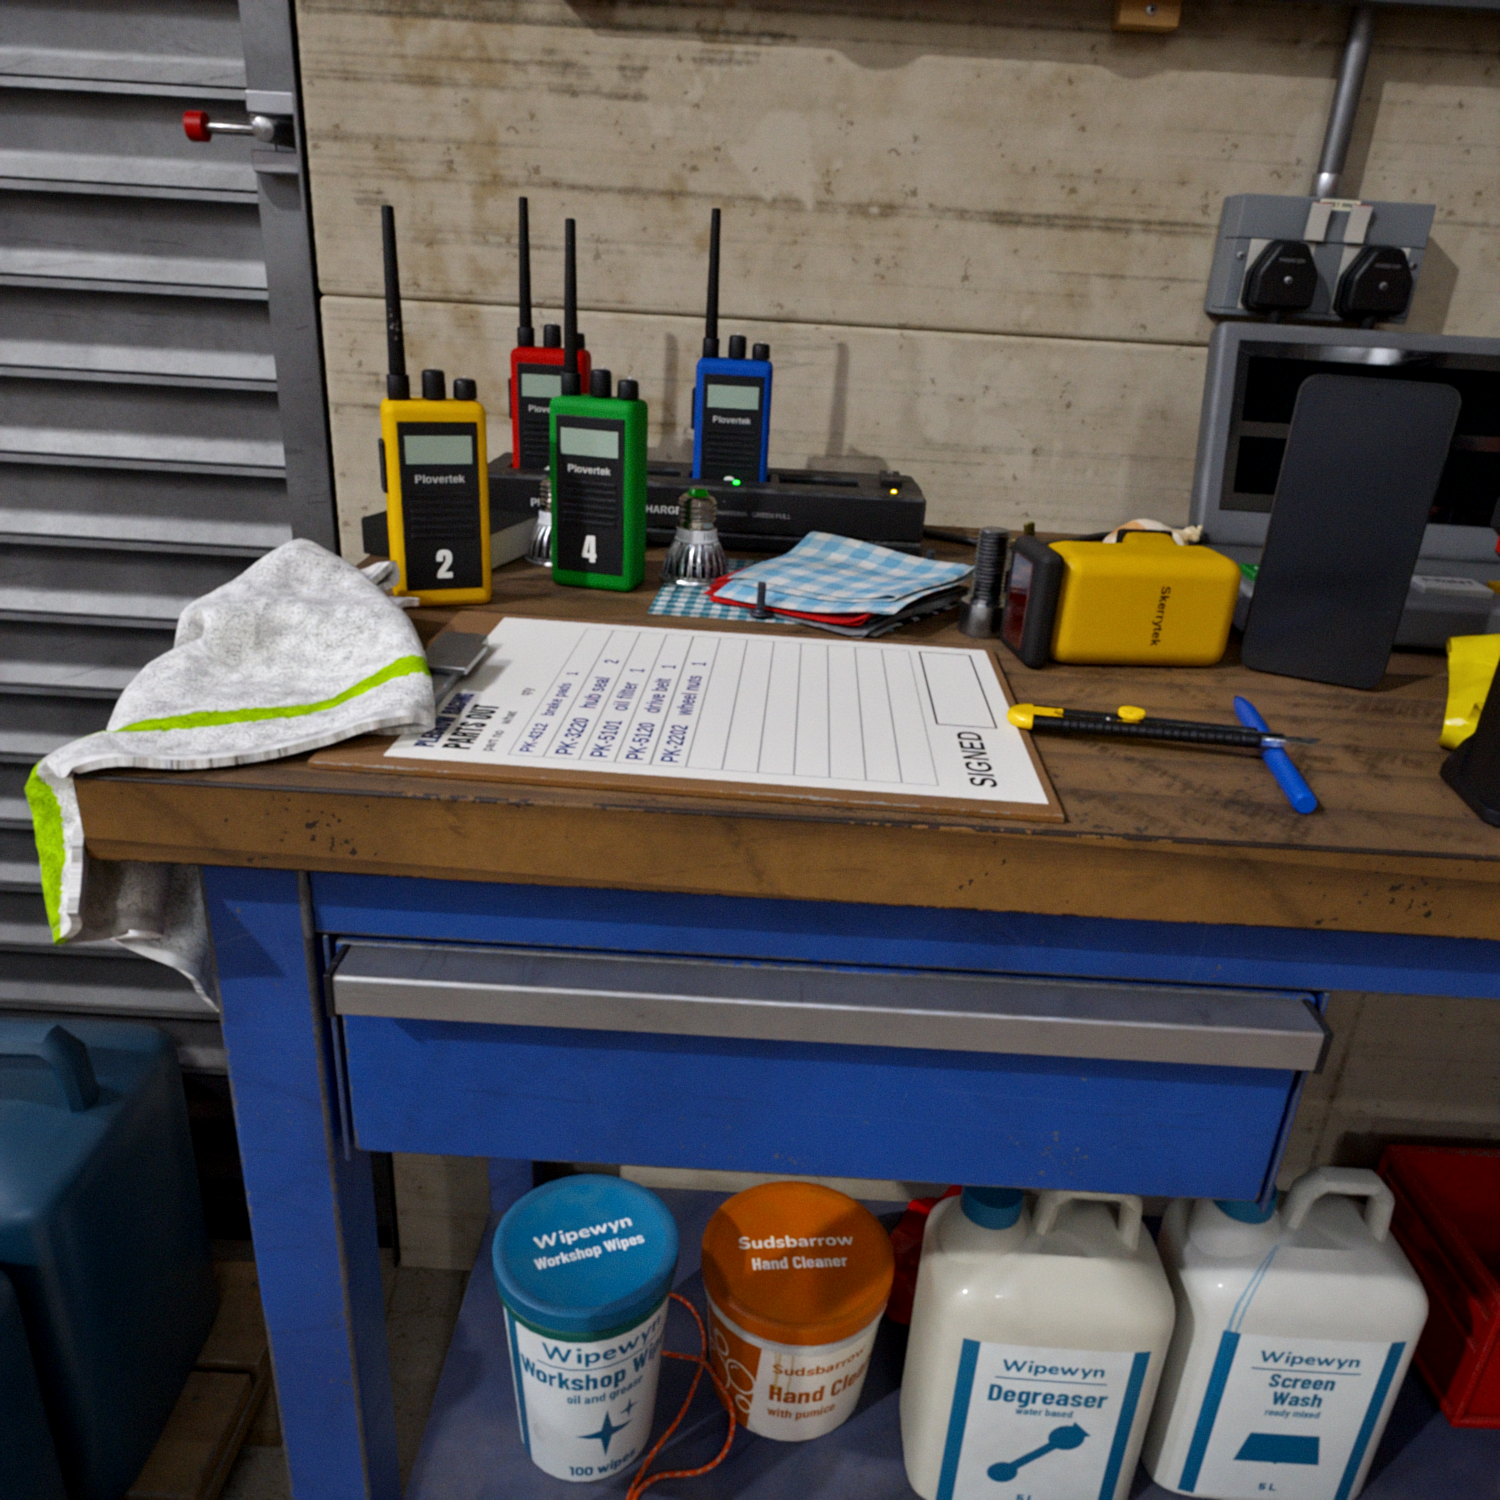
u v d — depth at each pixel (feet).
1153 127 2.990
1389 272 2.899
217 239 3.401
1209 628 2.223
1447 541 2.779
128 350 3.524
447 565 2.344
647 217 3.097
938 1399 3.071
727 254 3.128
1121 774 1.778
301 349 3.424
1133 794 1.712
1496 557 2.778
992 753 1.789
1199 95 2.960
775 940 1.775
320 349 3.265
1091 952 1.771
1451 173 3.017
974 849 1.597
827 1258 3.368
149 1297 3.281
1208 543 2.817
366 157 3.056
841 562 2.665
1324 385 2.068
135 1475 3.259
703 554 2.627
